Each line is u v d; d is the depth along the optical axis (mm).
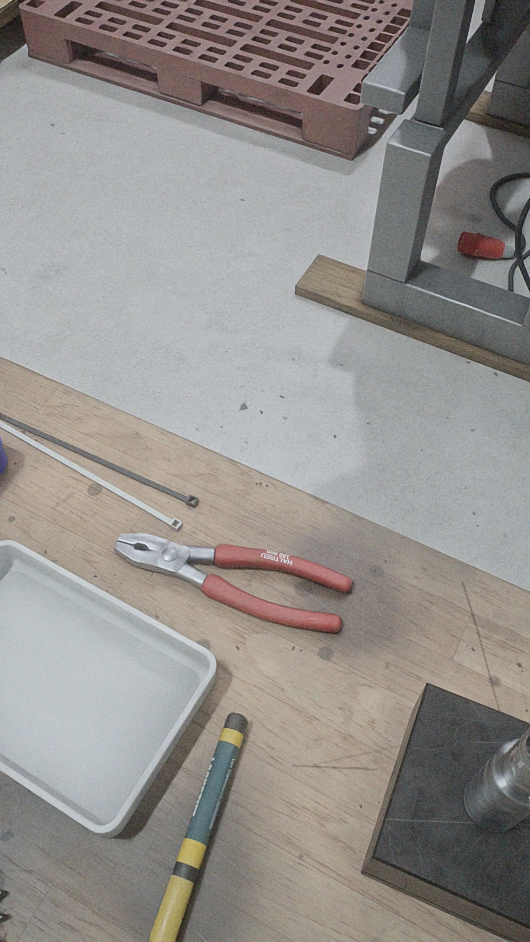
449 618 596
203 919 483
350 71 2382
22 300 2049
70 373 1912
